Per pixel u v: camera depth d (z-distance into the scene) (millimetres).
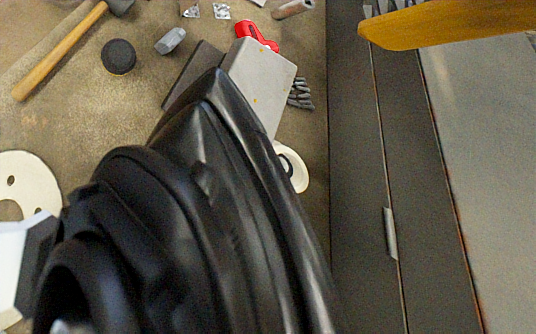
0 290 62
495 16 115
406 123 256
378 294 219
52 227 73
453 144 224
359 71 330
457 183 208
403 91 272
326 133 334
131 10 449
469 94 248
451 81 256
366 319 219
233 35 419
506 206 199
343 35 381
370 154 274
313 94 363
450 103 244
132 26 430
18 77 381
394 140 259
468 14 122
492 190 205
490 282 176
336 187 291
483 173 212
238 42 314
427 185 221
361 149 285
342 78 349
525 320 166
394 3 164
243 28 396
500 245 187
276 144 302
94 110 353
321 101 358
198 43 406
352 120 309
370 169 267
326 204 292
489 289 174
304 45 407
